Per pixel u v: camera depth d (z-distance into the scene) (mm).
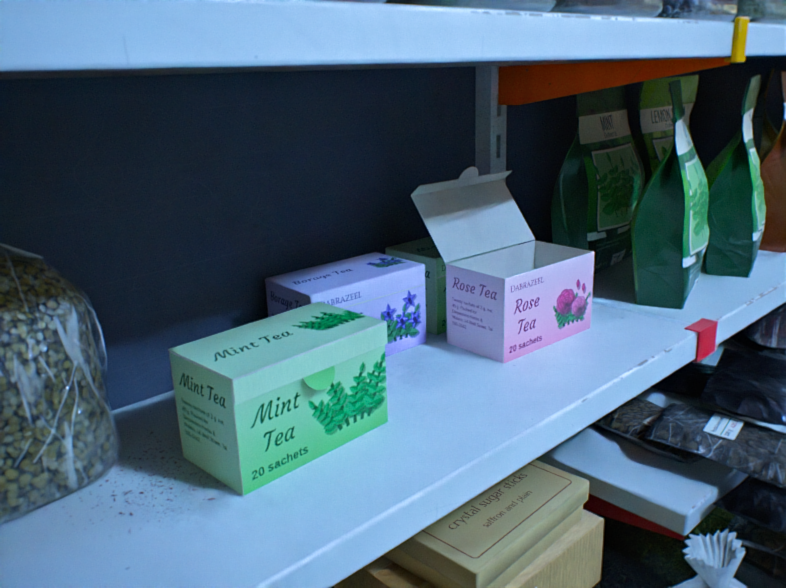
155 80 591
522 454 535
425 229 849
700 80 1260
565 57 477
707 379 1069
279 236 707
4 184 528
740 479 901
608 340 705
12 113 523
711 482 858
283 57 327
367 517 436
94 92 560
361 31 355
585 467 900
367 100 750
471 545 697
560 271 685
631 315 773
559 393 594
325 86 710
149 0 281
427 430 540
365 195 774
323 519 436
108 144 575
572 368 642
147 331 630
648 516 837
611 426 967
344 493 462
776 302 864
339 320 534
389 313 672
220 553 408
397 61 376
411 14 375
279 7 321
